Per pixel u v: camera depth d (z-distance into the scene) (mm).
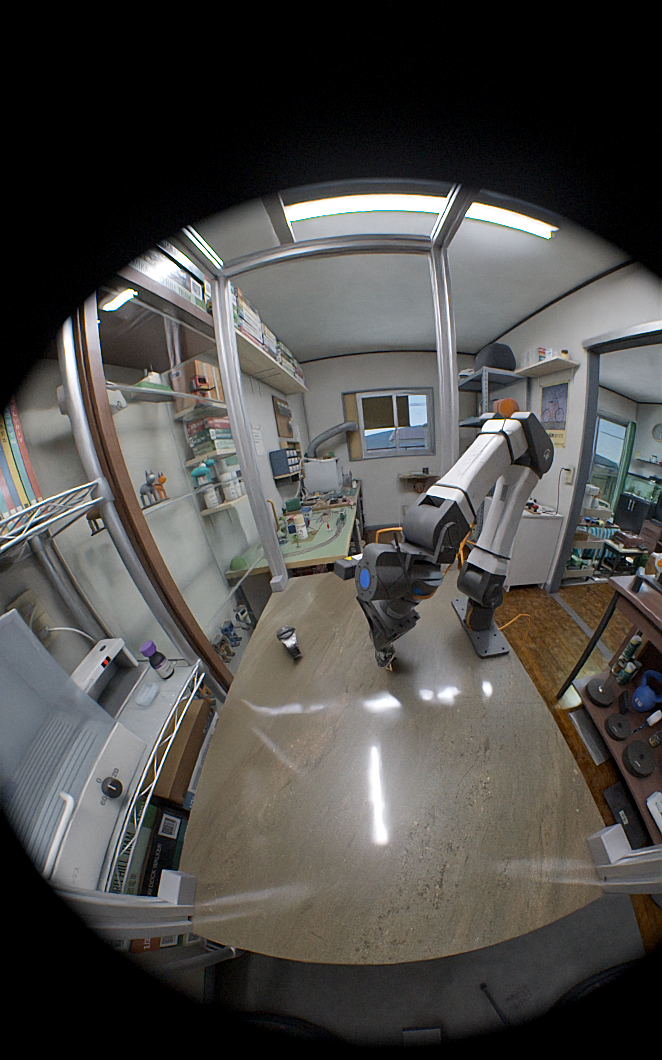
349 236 182
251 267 203
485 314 1088
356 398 2339
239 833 226
